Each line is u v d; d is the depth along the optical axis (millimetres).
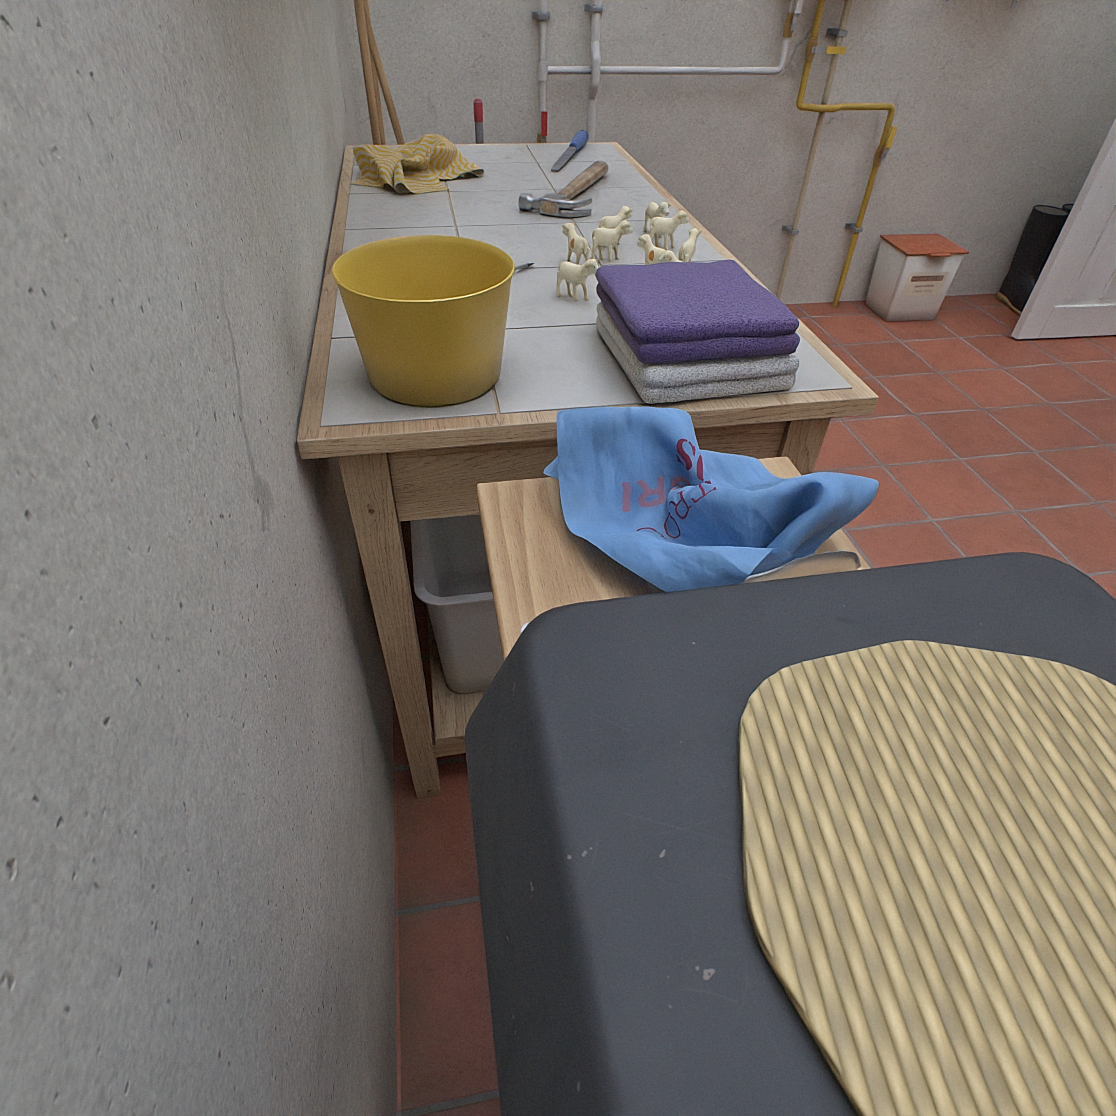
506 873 305
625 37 2164
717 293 763
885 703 294
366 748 960
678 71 2202
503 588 529
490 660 1119
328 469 886
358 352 814
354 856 785
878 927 226
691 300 748
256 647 493
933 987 213
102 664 279
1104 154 2246
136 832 293
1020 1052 201
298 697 601
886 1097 193
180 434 390
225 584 440
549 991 244
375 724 1079
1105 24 2390
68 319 281
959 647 319
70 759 250
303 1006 516
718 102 2331
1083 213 2359
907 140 2525
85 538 277
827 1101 198
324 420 703
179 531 374
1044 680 306
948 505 1884
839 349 2571
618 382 777
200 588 396
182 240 427
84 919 249
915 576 361
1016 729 286
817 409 769
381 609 893
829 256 2765
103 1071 250
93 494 287
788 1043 208
